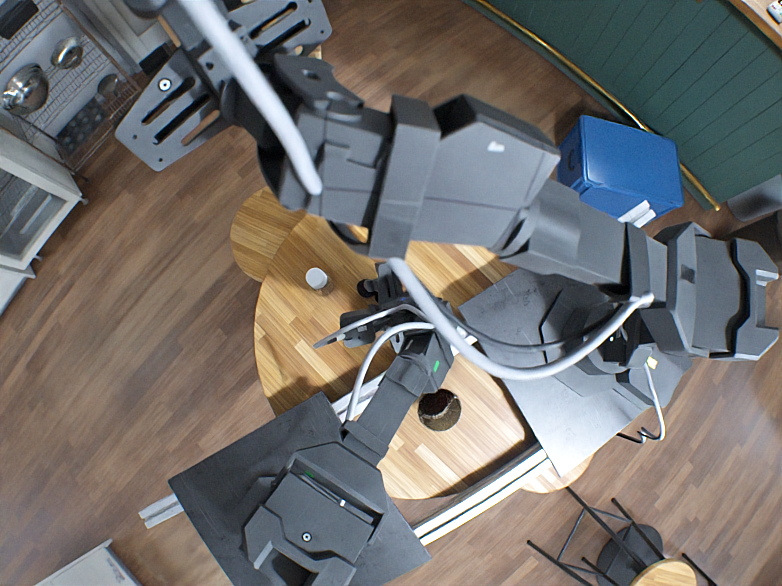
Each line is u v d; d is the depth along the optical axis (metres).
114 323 1.760
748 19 0.950
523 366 0.637
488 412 0.672
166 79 0.164
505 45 1.984
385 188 0.148
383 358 0.687
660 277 0.214
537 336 0.644
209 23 0.076
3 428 1.669
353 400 0.348
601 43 1.601
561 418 0.623
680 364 0.633
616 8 1.372
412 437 0.667
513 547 1.600
